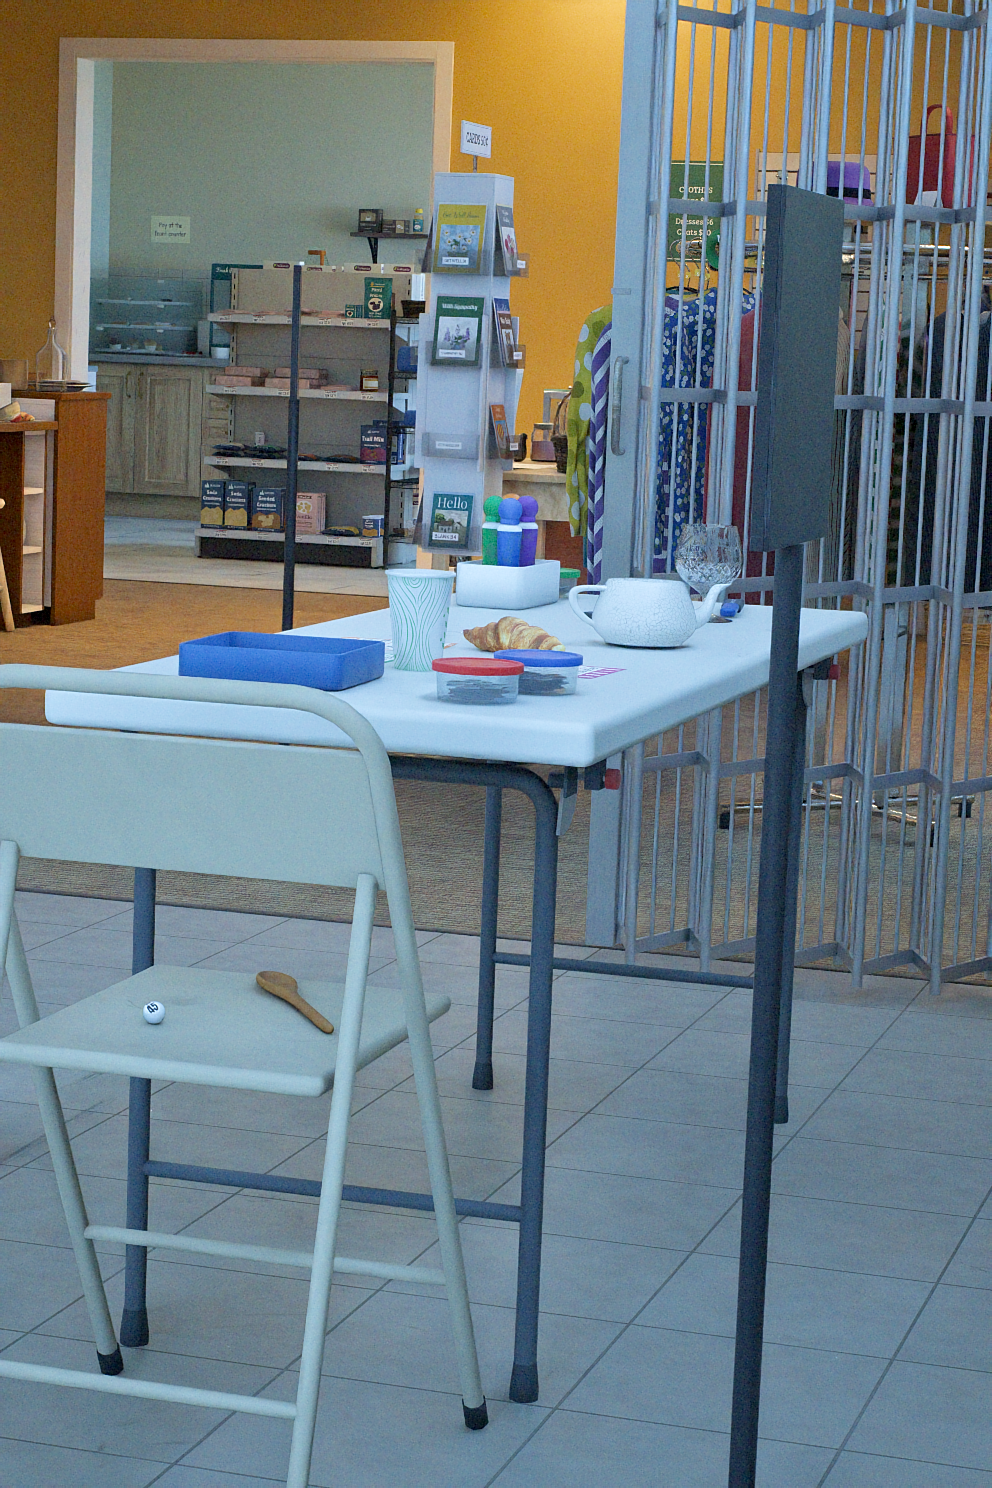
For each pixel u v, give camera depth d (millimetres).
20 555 10984
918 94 11983
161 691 2755
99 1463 3059
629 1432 3203
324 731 3154
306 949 5609
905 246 6706
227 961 5477
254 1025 2978
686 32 12223
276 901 6062
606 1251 3833
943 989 5476
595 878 5604
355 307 14430
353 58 12632
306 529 14590
